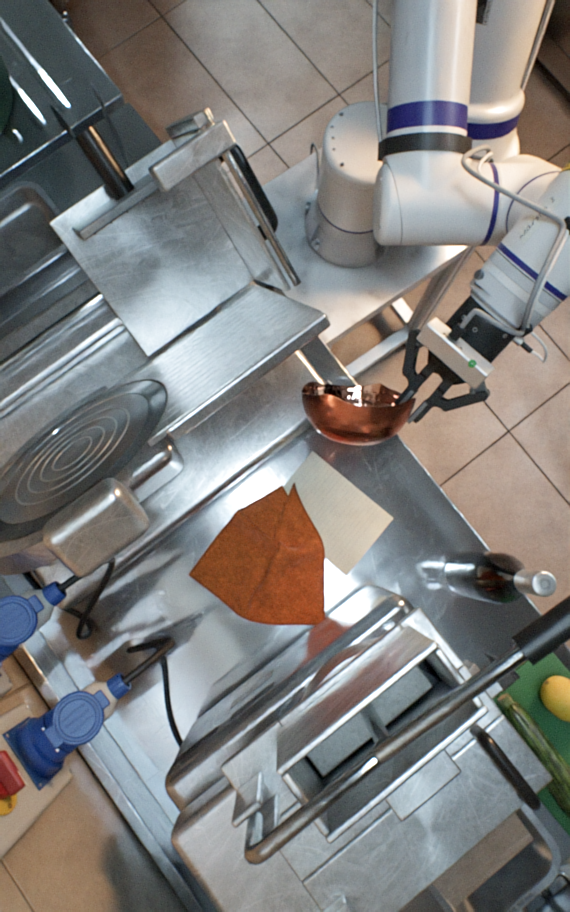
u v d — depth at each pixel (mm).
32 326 998
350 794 590
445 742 557
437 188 744
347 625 805
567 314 2032
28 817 614
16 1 1208
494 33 898
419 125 728
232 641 1025
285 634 1027
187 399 771
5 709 829
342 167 1045
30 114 1170
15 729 692
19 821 598
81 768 900
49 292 1117
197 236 918
